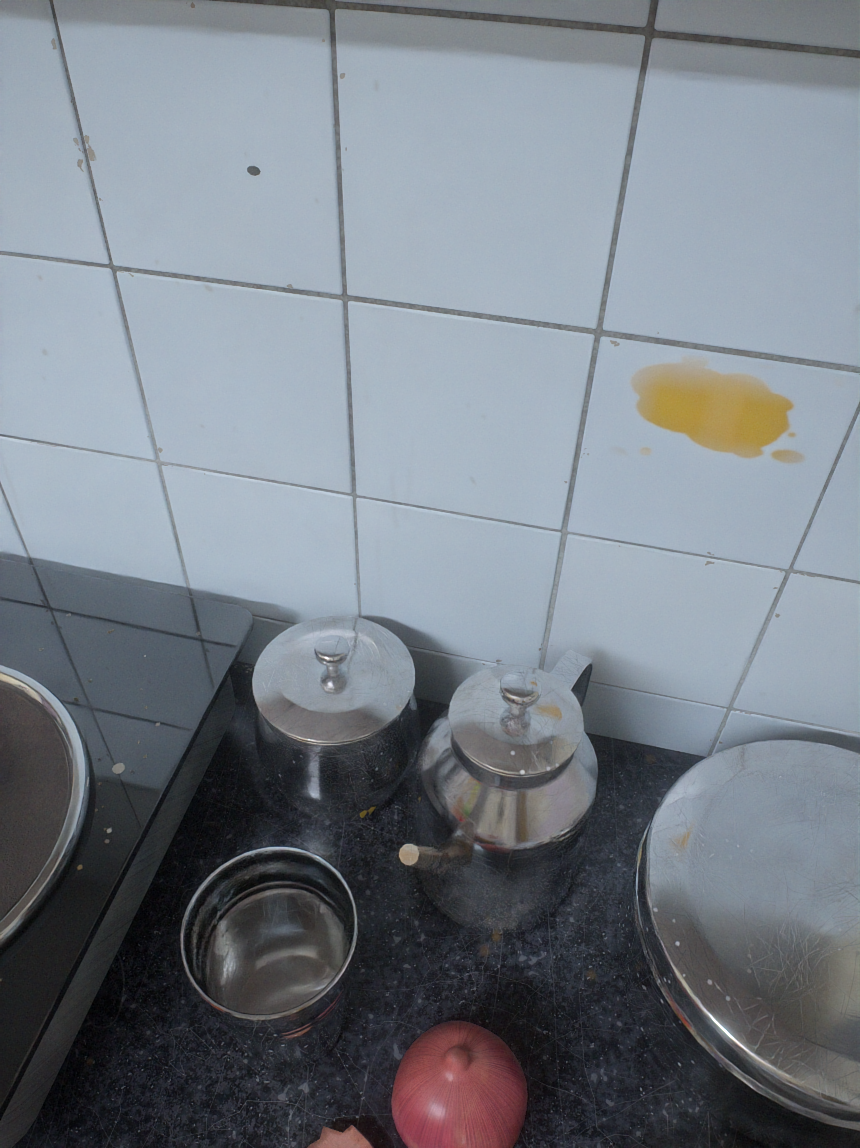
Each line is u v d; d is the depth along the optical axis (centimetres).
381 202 33.9
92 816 39.2
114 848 38.1
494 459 41.1
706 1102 38.1
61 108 34.2
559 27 28.6
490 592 47.2
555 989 42.5
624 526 42.0
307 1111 38.4
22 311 41.5
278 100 32.1
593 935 44.5
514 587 46.5
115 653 46.1
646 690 49.7
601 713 52.0
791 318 33.3
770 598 42.9
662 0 27.3
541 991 42.4
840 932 36.5
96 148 35.0
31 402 45.5
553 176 31.8
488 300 35.7
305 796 45.5
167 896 45.4
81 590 49.3
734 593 43.3
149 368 42.1
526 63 29.4
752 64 27.9
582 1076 39.7
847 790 41.7
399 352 38.3
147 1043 40.2
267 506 46.7
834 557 40.4
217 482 46.3
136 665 45.5
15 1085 31.5
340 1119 38.2
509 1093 35.1
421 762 40.8
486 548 45.1
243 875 37.7
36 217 37.8
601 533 42.6
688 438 37.9
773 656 45.6
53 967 34.4
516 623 48.4
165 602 48.8
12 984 33.8
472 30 29.1
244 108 32.6
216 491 46.8
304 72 31.2
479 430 40.2
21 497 50.8
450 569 46.7
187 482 46.8
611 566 43.9
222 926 38.4
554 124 30.6
